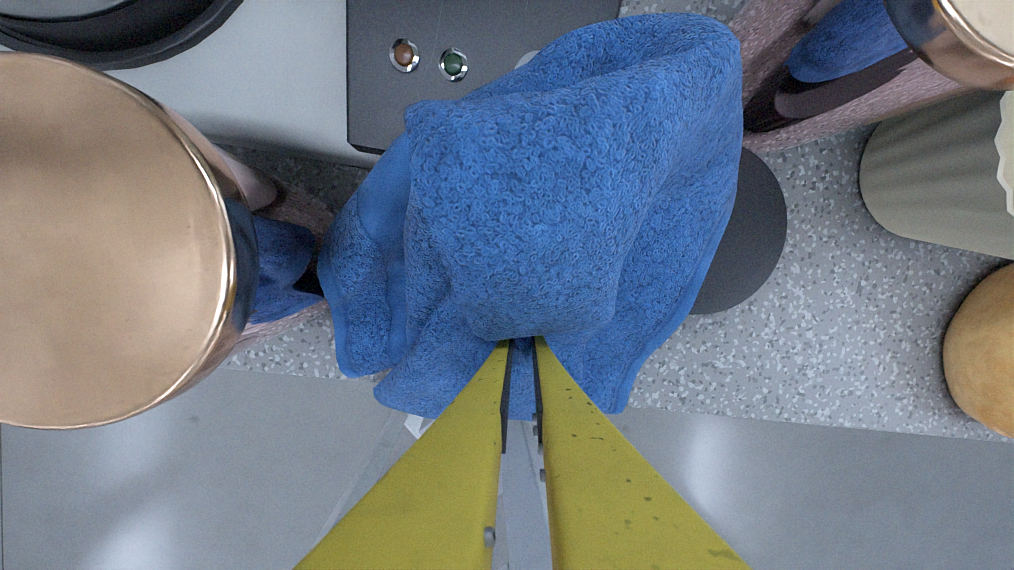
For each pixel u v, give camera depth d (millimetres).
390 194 126
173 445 1096
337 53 141
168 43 134
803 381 206
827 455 1229
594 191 90
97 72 80
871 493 1255
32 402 86
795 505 1242
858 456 1237
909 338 207
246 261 90
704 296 173
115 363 86
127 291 85
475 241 95
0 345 84
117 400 87
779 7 132
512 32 122
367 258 134
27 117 80
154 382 87
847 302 203
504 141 85
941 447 1252
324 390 1105
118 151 81
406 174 124
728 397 205
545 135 85
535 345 141
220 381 1084
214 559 1141
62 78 79
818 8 117
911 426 213
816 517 1252
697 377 202
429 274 138
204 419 1093
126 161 82
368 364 179
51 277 83
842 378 207
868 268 201
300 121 143
